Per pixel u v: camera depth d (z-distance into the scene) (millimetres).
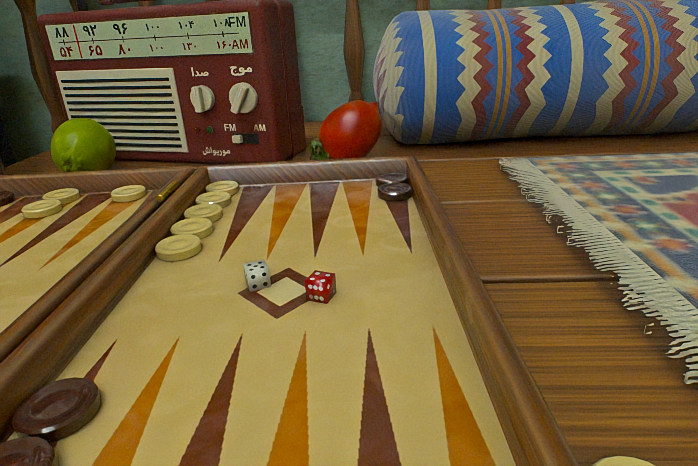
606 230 308
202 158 530
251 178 430
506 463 151
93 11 501
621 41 482
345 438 164
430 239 306
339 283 262
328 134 462
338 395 183
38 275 289
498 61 481
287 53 505
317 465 154
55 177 430
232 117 498
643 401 181
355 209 364
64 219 376
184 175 410
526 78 486
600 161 449
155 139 535
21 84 758
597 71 485
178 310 245
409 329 220
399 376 191
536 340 218
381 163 424
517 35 485
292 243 313
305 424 170
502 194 398
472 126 521
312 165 425
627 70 484
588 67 484
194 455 160
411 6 684
